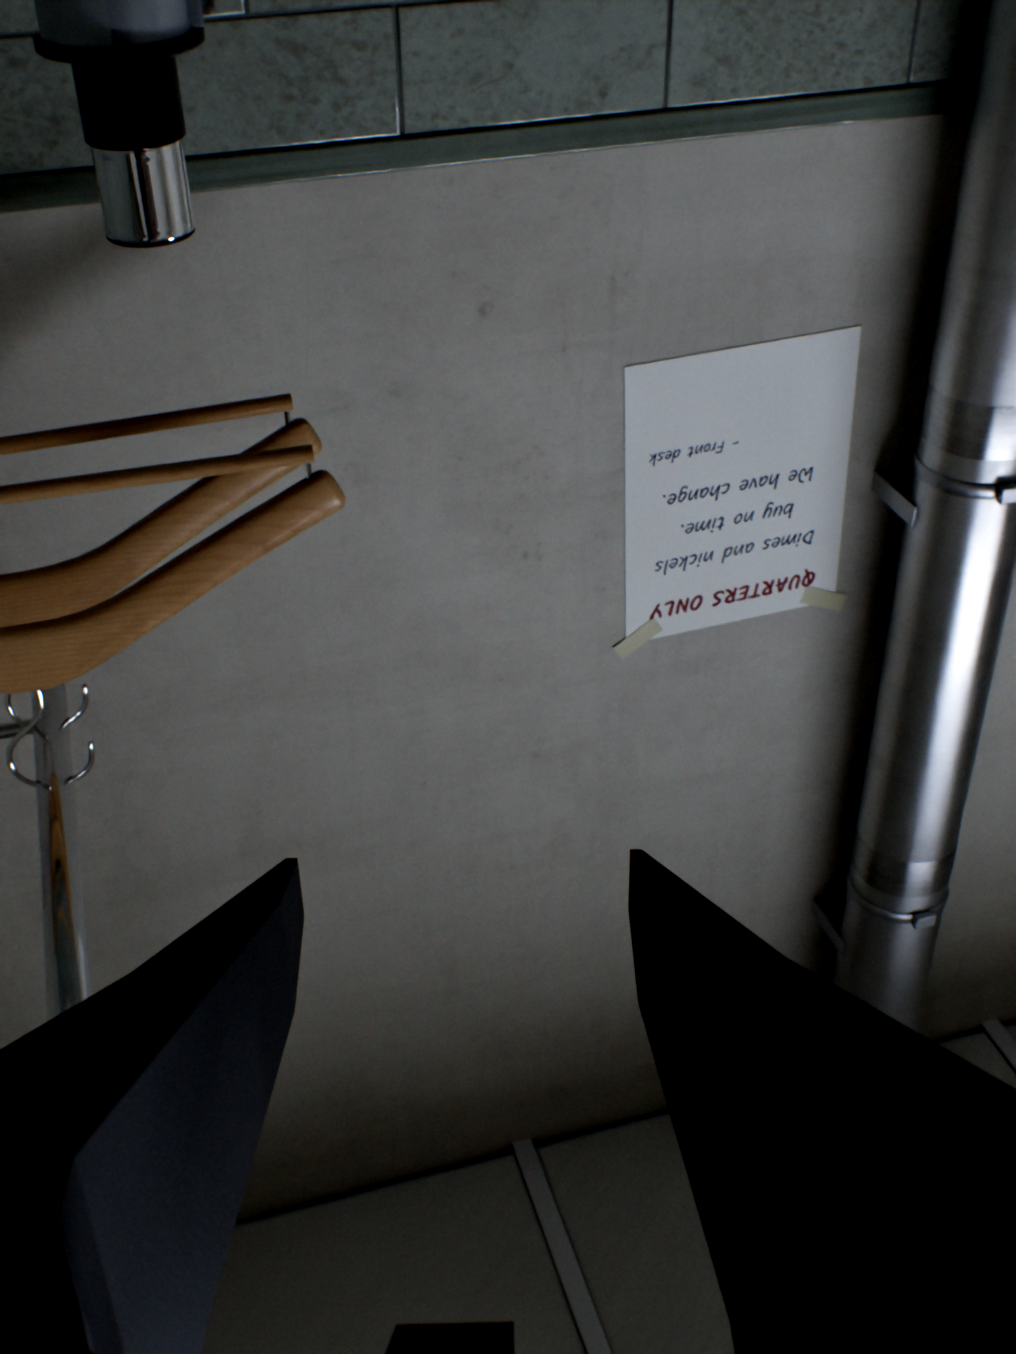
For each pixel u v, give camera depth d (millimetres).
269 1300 1589
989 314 1151
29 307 1047
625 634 1365
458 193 1089
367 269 1102
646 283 1173
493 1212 1672
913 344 1277
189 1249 148
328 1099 1611
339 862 1423
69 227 1024
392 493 1214
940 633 1321
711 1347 1534
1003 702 1562
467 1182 1706
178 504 996
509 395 1194
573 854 1507
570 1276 1602
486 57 1036
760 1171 136
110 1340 127
